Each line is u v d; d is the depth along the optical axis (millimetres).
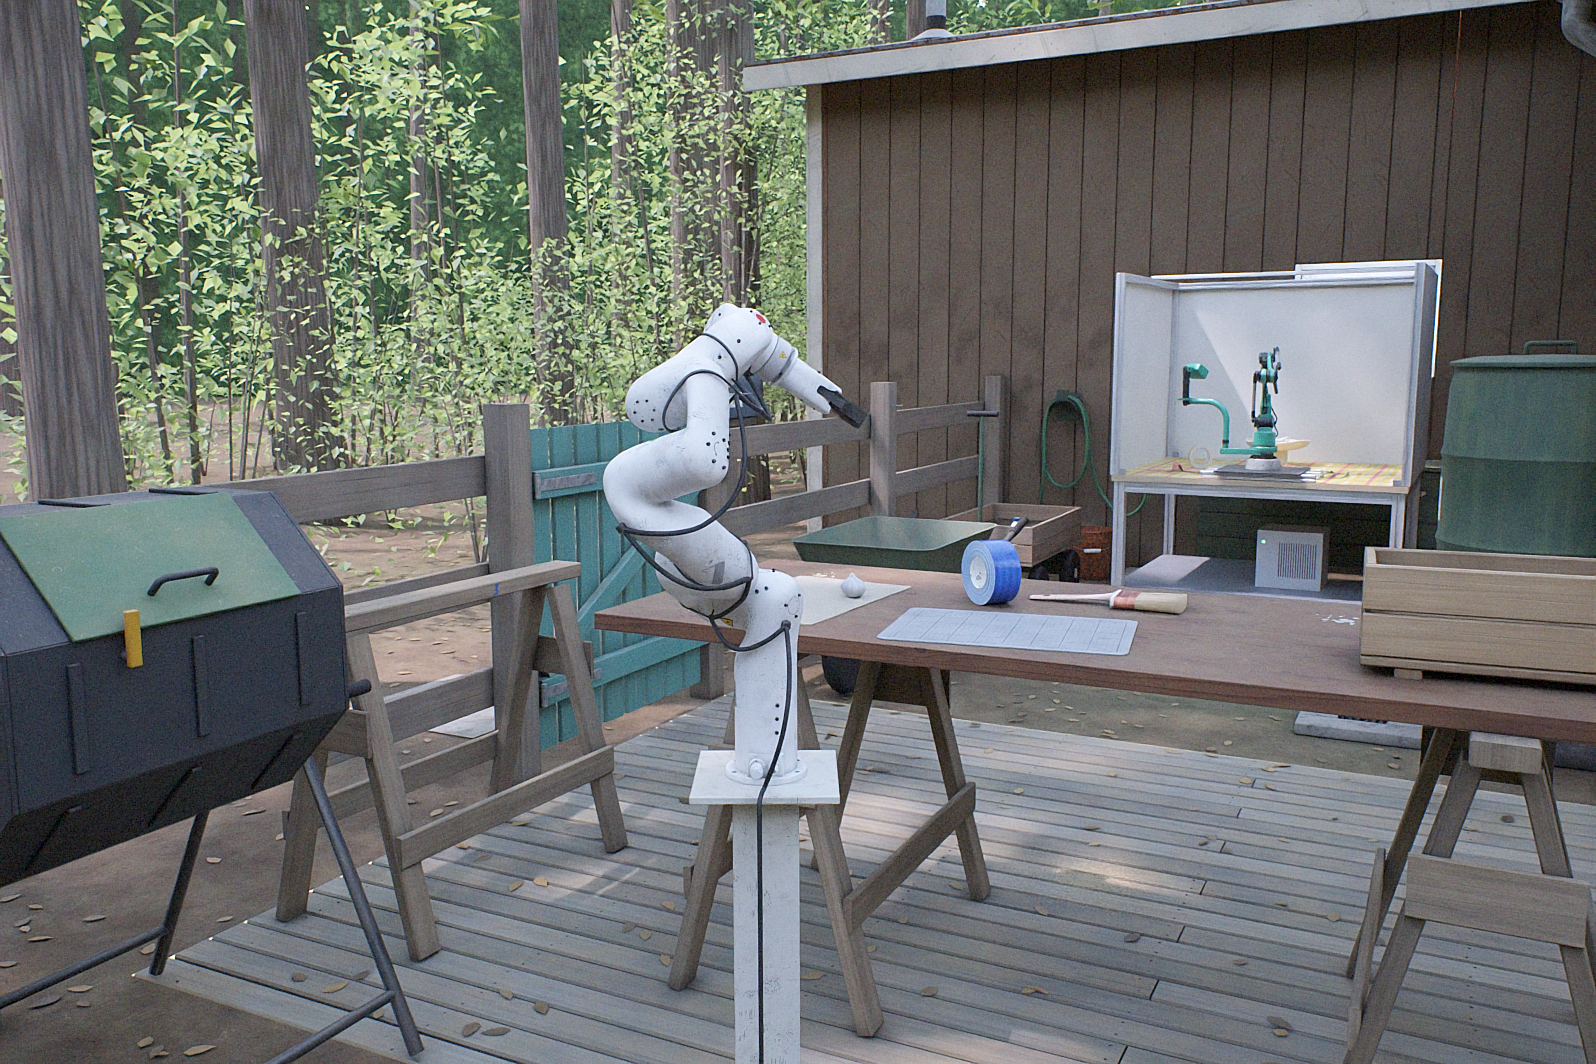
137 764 1938
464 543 8569
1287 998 2602
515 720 3495
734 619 1917
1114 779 3922
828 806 2468
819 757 2037
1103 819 3589
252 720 2118
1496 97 6419
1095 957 2774
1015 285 7638
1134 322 5963
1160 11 6797
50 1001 2614
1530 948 2823
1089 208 7385
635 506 1727
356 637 2771
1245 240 7026
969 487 7929
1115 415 5739
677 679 4675
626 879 3190
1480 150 6477
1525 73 6352
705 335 1904
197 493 2254
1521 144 6395
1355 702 1962
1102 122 7293
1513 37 6357
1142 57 7152
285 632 2166
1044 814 3625
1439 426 6710
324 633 2241
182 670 1996
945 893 3103
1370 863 3283
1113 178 7304
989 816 3610
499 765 3507
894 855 2639
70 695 1832
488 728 4463
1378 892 2464
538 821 3589
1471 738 1864
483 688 3828
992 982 2665
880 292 8037
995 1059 2378
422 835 2797
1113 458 5767
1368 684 2026
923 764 4066
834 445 8316
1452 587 2015
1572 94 6276
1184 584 5873
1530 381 3884
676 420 1768
